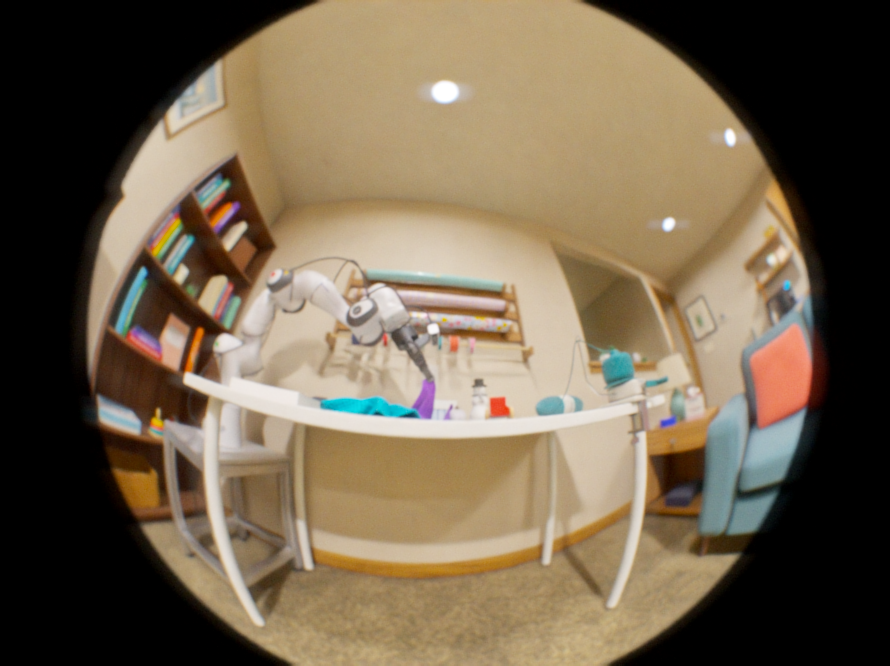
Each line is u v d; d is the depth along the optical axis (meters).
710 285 1.218
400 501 0.674
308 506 0.571
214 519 0.115
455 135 0.992
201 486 0.349
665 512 0.434
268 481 0.564
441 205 1.522
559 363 1.064
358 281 1.054
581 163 1.039
